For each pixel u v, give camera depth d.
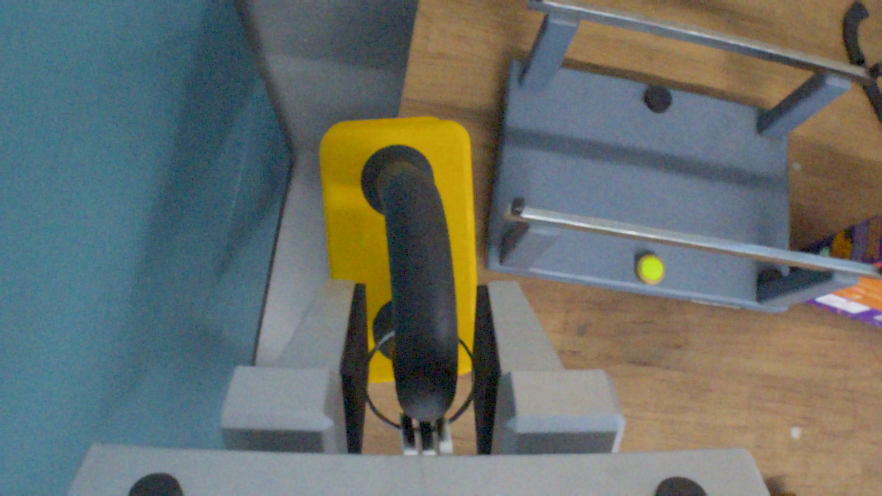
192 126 0.725
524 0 0.577
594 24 0.577
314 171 1.411
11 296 0.411
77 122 0.468
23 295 0.426
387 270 0.143
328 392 0.091
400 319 0.092
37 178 0.424
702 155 0.524
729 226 0.512
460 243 0.144
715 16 0.591
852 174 0.567
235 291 1.036
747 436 0.506
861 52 0.592
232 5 0.785
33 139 0.411
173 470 0.076
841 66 0.426
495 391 0.106
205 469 0.076
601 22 0.427
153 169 0.633
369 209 0.141
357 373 0.110
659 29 0.423
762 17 0.597
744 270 0.505
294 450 0.088
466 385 0.498
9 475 0.425
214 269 0.901
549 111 0.521
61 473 0.508
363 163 0.139
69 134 0.459
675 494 0.073
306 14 0.900
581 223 0.384
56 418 0.493
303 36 0.959
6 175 0.386
